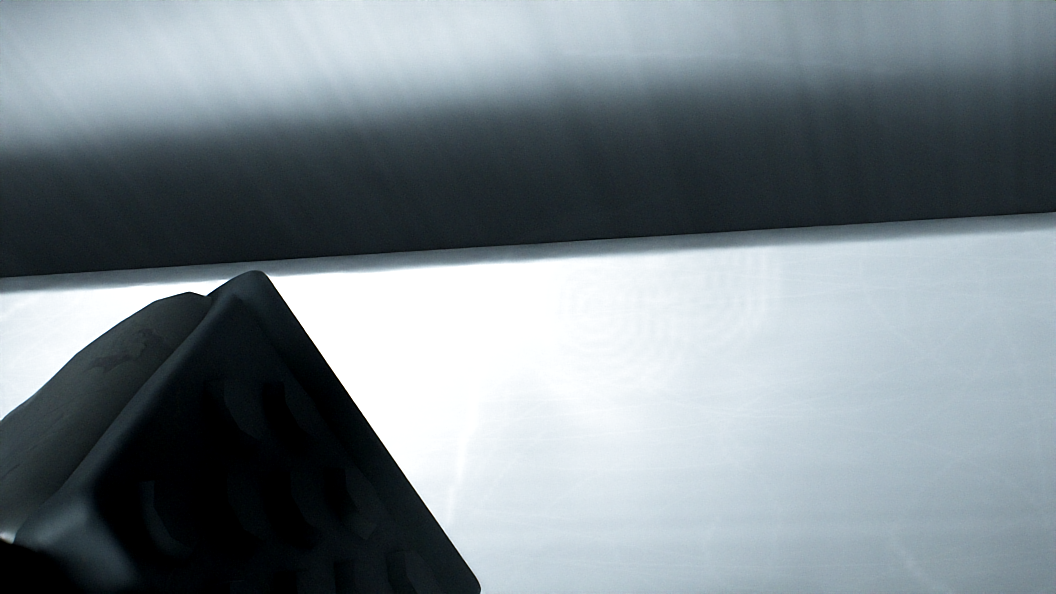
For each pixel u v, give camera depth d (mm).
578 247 160
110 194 175
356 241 180
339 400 74
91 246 184
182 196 174
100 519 55
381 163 167
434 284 161
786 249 154
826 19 144
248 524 61
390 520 74
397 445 154
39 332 168
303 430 69
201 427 63
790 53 148
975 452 142
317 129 162
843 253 153
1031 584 136
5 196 176
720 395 149
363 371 158
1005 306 147
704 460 147
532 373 154
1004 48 145
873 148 160
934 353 146
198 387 65
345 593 66
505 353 156
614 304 155
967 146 158
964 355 146
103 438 60
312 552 66
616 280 157
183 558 57
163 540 56
